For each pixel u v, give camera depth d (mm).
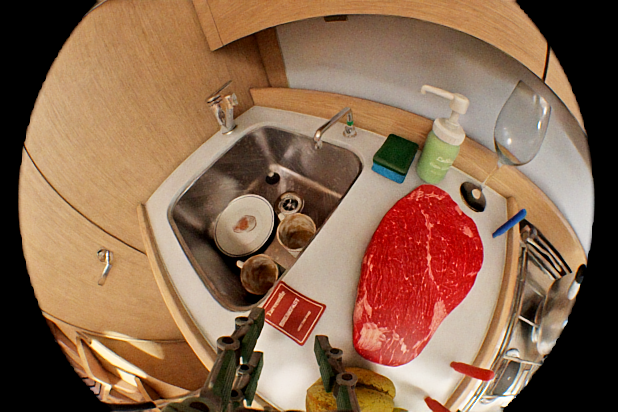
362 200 262
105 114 177
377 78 325
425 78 248
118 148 247
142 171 334
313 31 302
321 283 204
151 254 245
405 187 261
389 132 324
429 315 138
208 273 257
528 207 147
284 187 530
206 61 332
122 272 332
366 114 328
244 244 436
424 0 63
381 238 207
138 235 374
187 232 345
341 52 319
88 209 202
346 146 350
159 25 157
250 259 324
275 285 223
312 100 389
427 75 240
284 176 556
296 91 398
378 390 75
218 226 473
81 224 179
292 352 157
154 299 476
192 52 283
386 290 169
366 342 140
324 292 197
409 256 184
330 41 307
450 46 155
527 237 130
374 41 251
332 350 107
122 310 325
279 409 103
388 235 207
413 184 261
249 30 221
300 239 418
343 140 352
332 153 382
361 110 328
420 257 180
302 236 422
